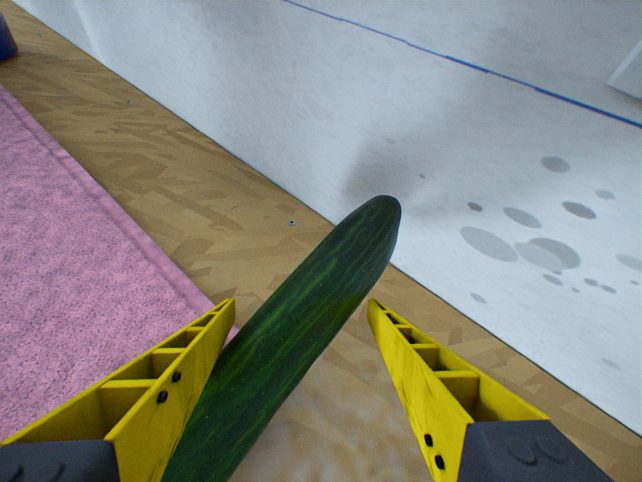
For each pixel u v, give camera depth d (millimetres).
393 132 172
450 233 184
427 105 151
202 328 87
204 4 218
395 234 133
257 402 92
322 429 136
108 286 160
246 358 94
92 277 162
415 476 131
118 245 182
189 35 250
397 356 85
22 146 232
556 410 171
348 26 156
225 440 87
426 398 65
